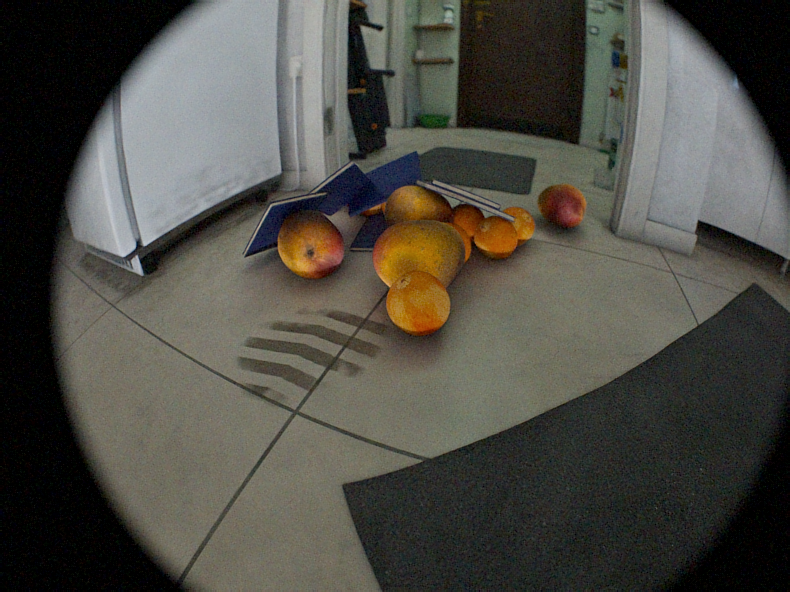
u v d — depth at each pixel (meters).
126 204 0.516
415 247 0.501
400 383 0.422
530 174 1.333
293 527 0.255
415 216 0.629
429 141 1.998
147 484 0.246
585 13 1.810
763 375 0.384
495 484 0.304
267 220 0.569
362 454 0.335
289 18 0.763
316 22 0.749
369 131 1.573
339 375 0.429
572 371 0.439
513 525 0.264
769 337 0.472
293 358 0.449
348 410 0.383
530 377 0.432
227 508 0.256
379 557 0.237
